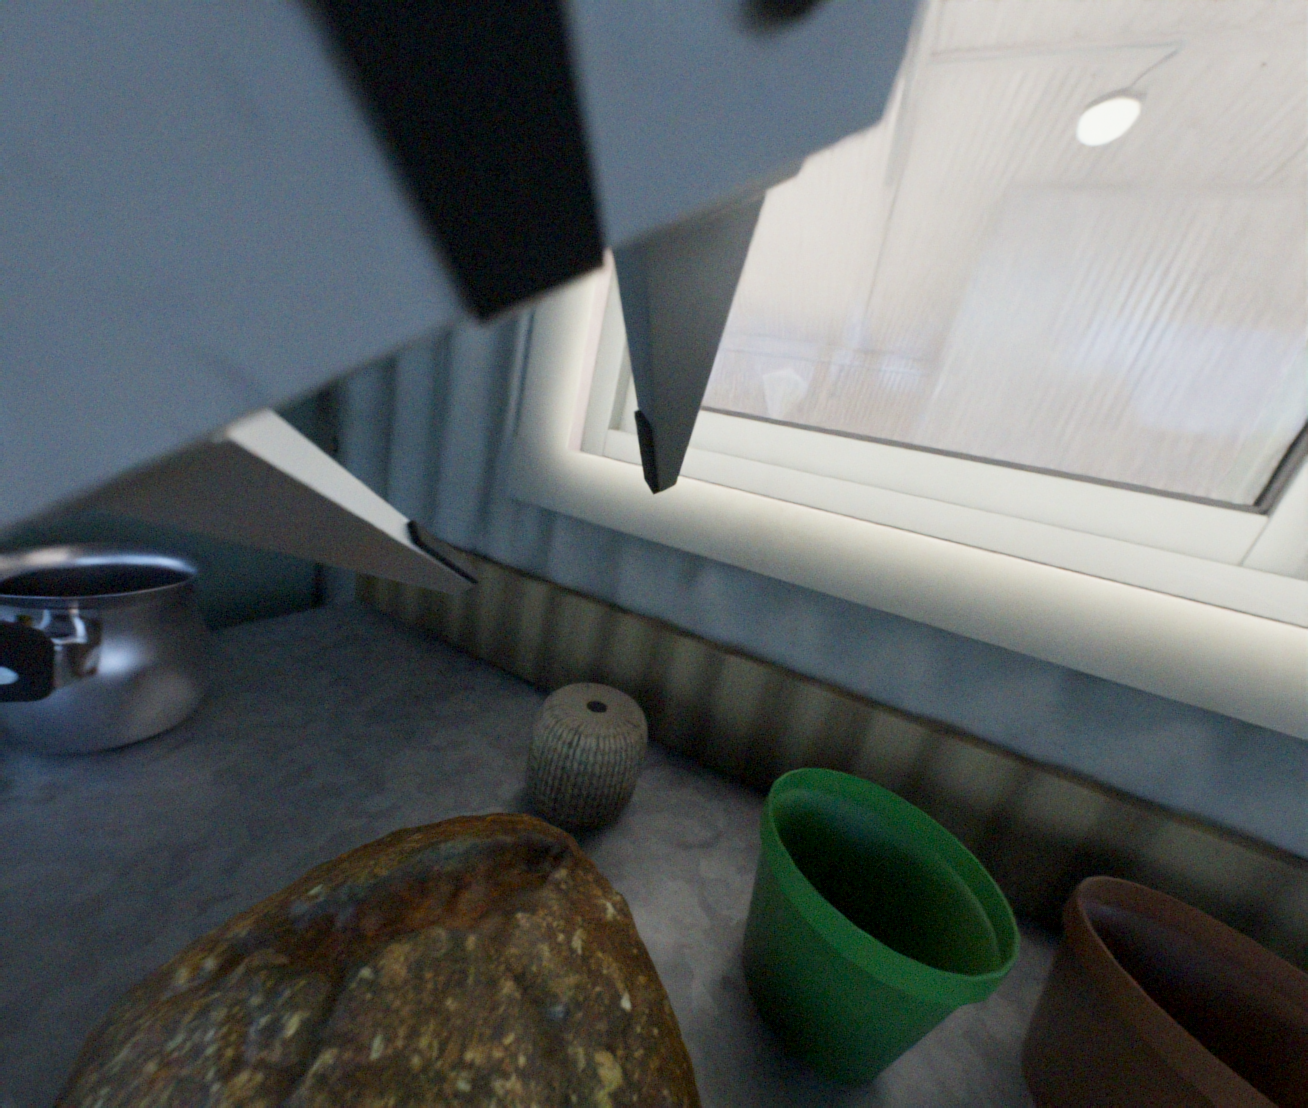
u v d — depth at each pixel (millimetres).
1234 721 257
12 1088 138
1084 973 177
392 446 478
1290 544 258
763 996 198
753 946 206
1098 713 290
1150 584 269
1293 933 236
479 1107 102
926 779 295
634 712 286
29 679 200
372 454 513
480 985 120
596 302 362
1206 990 196
